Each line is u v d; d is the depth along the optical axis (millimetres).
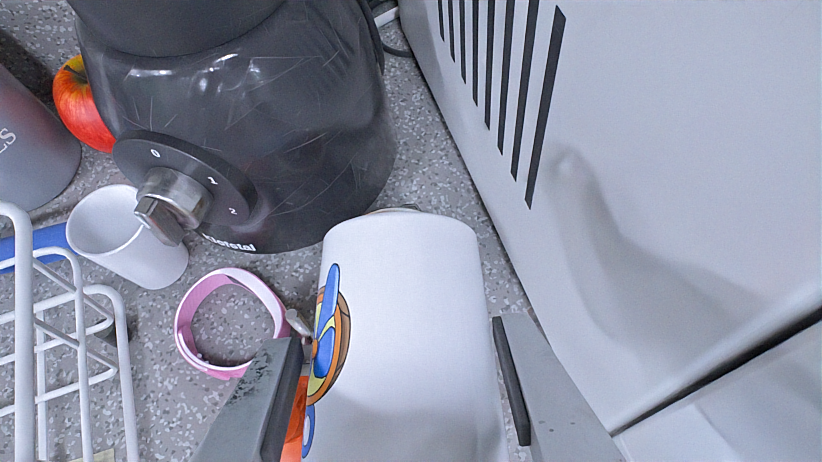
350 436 103
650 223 146
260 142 260
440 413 104
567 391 98
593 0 136
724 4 95
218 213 298
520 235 282
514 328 118
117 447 308
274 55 243
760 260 109
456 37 272
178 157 256
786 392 115
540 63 182
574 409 94
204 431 309
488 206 332
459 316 114
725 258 119
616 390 219
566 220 208
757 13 89
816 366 103
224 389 318
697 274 132
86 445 243
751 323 119
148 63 234
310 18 251
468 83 280
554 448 87
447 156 380
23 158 354
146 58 234
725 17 96
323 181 301
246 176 273
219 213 297
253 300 342
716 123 107
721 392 140
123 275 324
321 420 108
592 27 141
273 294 326
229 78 238
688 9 104
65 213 382
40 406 300
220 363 326
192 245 363
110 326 320
